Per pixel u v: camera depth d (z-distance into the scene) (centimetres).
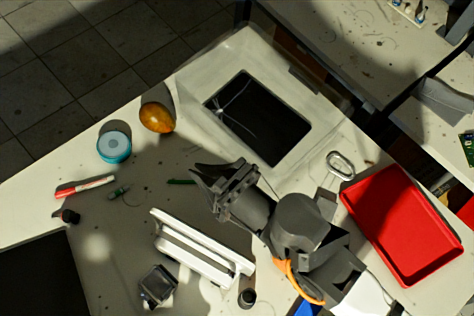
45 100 207.5
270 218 60.1
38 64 215.1
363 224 109.6
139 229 104.6
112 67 218.1
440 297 104.2
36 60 215.9
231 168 63.9
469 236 111.0
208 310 98.5
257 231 63.7
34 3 229.8
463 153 123.1
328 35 136.4
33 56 216.7
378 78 131.3
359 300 58.8
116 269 100.5
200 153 114.1
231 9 239.9
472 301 155.9
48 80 212.0
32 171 108.4
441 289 105.0
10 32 221.3
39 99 207.4
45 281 97.5
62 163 109.8
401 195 113.7
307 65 168.4
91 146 112.3
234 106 119.5
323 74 165.0
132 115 117.0
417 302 103.3
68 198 106.3
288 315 99.5
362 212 110.9
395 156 174.3
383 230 109.4
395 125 131.8
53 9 229.3
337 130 120.5
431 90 130.3
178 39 228.6
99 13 230.9
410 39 138.4
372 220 110.2
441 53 137.1
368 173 115.9
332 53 133.7
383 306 58.7
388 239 108.6
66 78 213.3
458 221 112.5
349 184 114.1
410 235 109.5
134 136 114.5
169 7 236.7
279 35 169.4
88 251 101.6
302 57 167.6
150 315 97.1
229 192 61.7
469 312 183.9
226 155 114.5
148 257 102.2
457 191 170.3
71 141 112.5
